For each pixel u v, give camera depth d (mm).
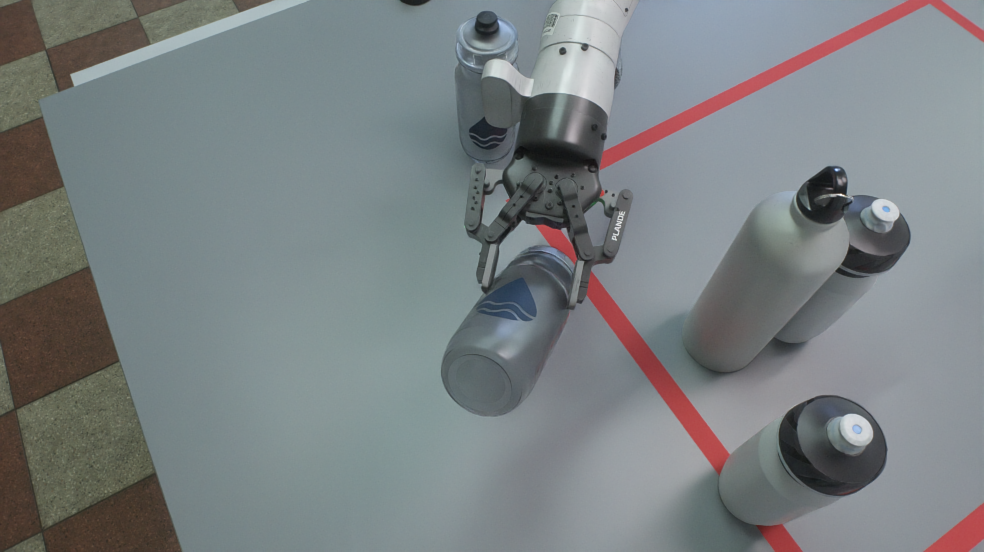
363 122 844
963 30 937
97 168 806
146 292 718
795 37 927
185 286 722
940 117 850
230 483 615
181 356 680
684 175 800
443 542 589
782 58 905
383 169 805
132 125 842
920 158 815
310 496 609
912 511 601
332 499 608
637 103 861
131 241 752
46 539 1296
